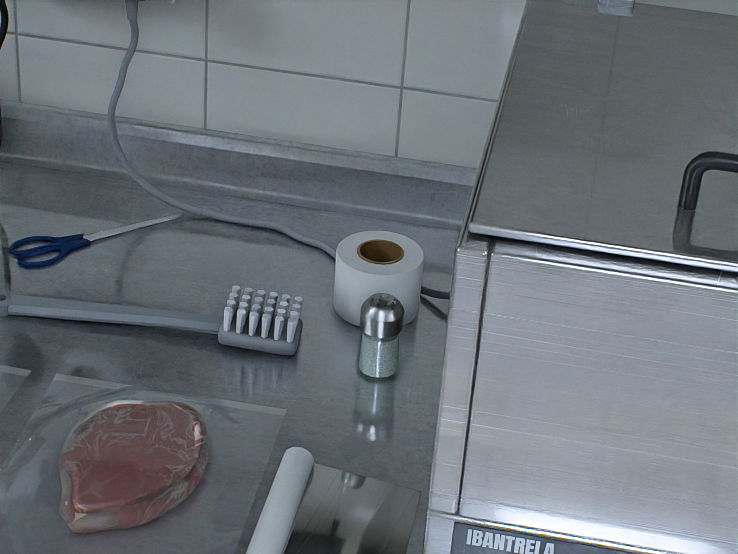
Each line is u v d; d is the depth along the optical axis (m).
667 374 1.013
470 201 1.048
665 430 1.034
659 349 1.004
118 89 1.526
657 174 1.074
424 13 1.545
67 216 1.591
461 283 1.007
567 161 1.082
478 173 1.082
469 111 1.589
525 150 1.092
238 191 1.649
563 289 0.996
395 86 1.590
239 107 1.635
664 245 0.993
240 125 1.645
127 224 1.585
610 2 1.324
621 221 1.016
